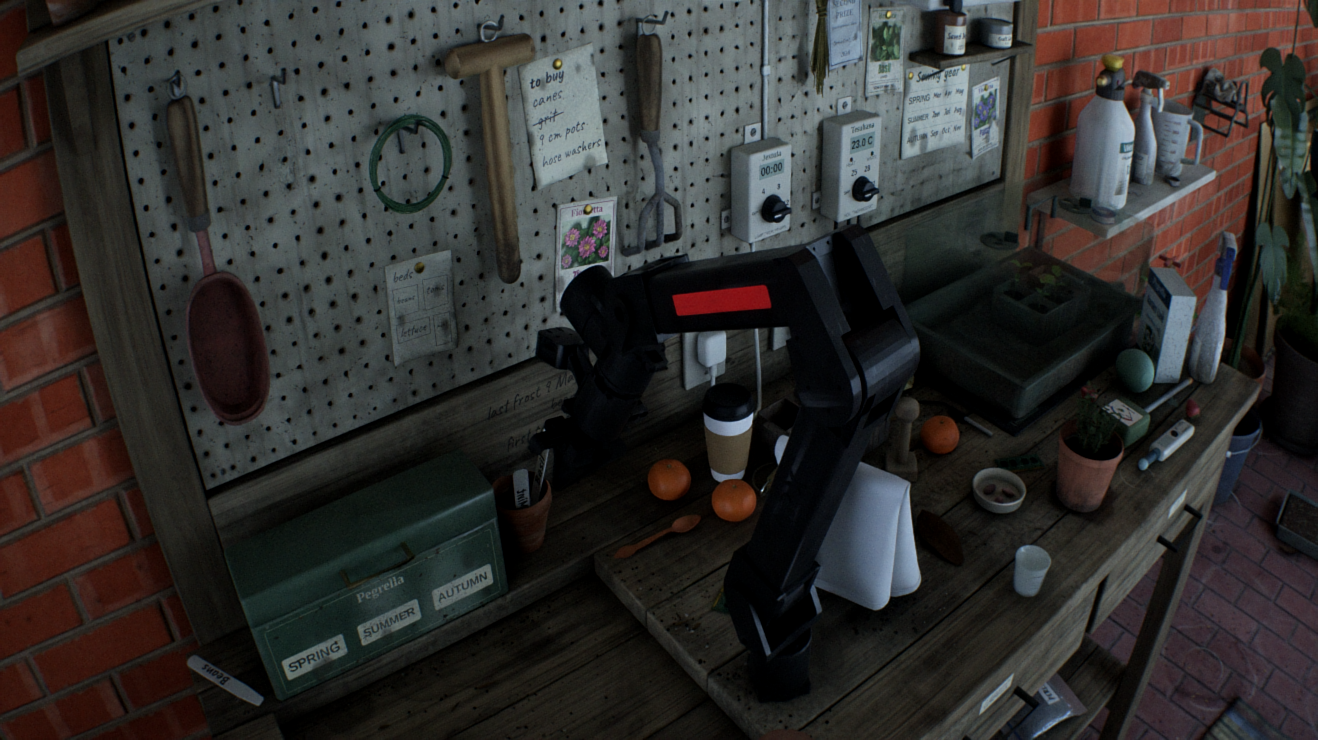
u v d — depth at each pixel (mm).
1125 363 1282
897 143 1368
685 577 1027
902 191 1422
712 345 1210
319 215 868
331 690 898
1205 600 2106
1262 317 3060
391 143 889
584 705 915
